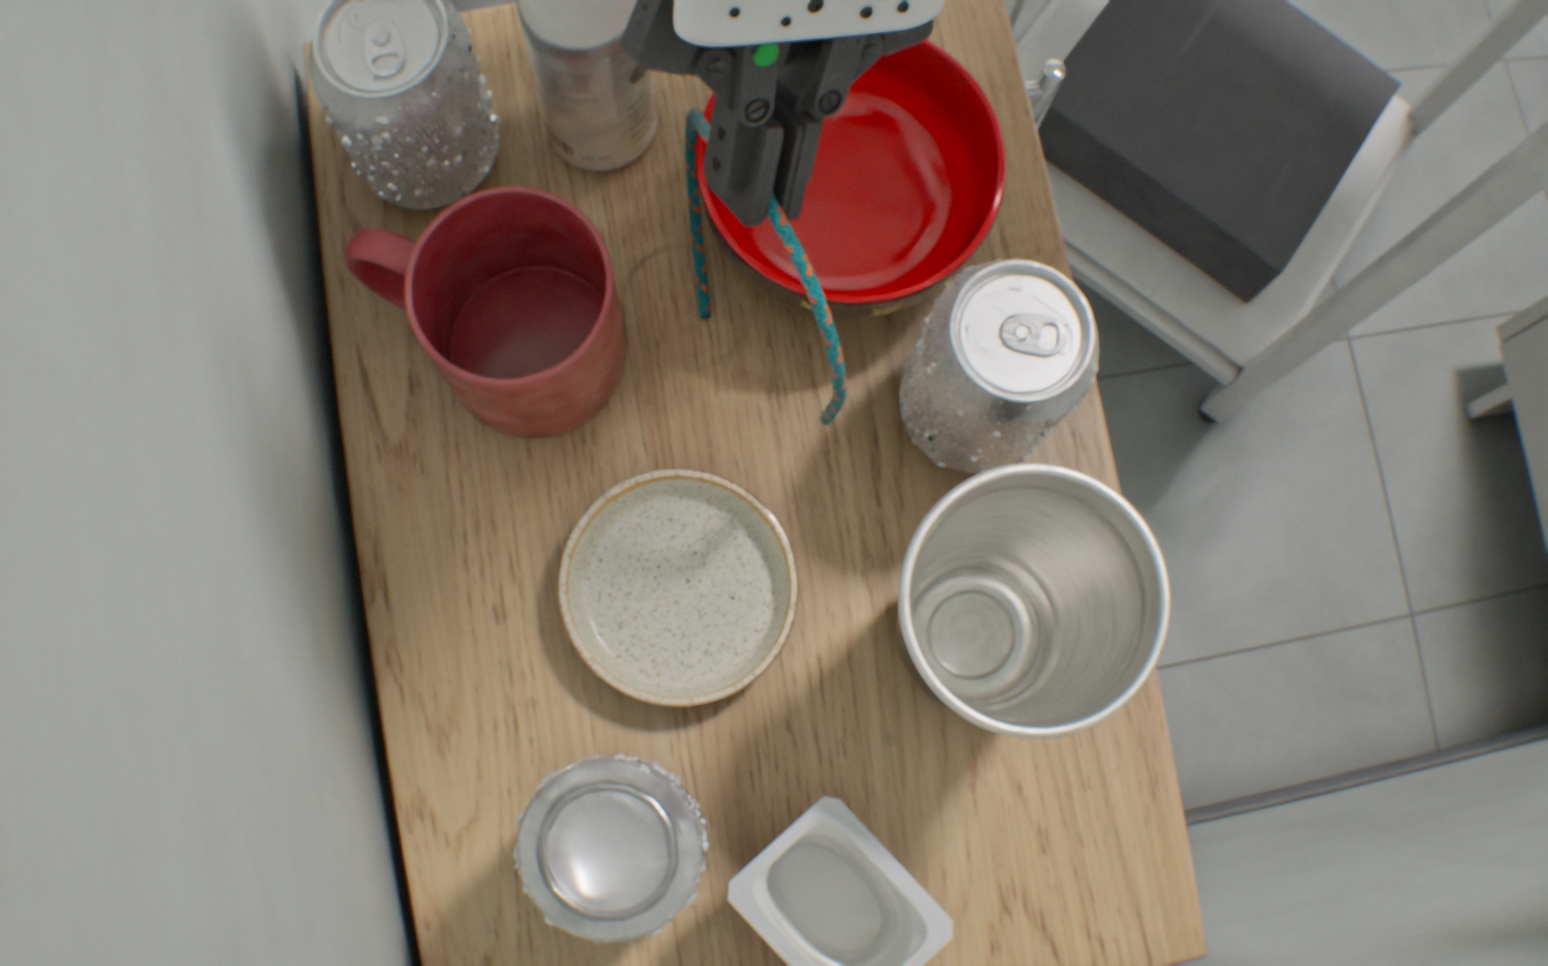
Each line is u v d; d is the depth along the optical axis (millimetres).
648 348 700
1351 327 1219
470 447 689
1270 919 781
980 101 659
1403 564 1573
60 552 354
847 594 684
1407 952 611
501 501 686
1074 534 597
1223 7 1406
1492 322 1625
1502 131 1667
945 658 678
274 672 535
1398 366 1611
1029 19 1666
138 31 476
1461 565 1575
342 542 691
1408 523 1581
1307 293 1464
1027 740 675
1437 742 1541
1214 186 1372
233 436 533
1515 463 1597
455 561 680
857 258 702
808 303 651
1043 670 657
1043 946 659
